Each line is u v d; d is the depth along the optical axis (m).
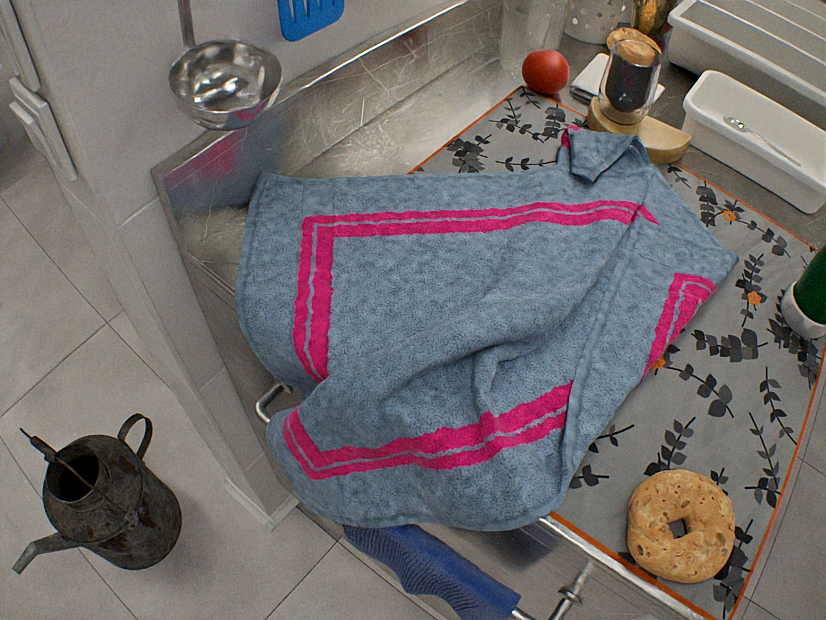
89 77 0.379
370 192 0.605
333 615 1.112
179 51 0.436
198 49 0.427
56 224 1.744
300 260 0.544
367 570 1.177
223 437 0.856
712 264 0.553
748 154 0.646
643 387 0.482
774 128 0.712
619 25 0.910
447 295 0.527
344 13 0.573
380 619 1.113
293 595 1.132
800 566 1.170
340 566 1.179
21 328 1.490
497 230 0.579
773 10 0.910
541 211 0.584
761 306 0.543
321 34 0.565
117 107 0.417
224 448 0.907
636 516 0.391
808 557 1.182
